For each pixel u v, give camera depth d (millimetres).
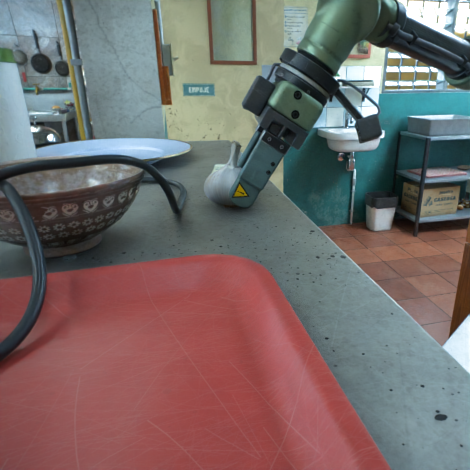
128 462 151
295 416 166
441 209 3338
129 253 336
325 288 279
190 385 188
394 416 175
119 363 203
